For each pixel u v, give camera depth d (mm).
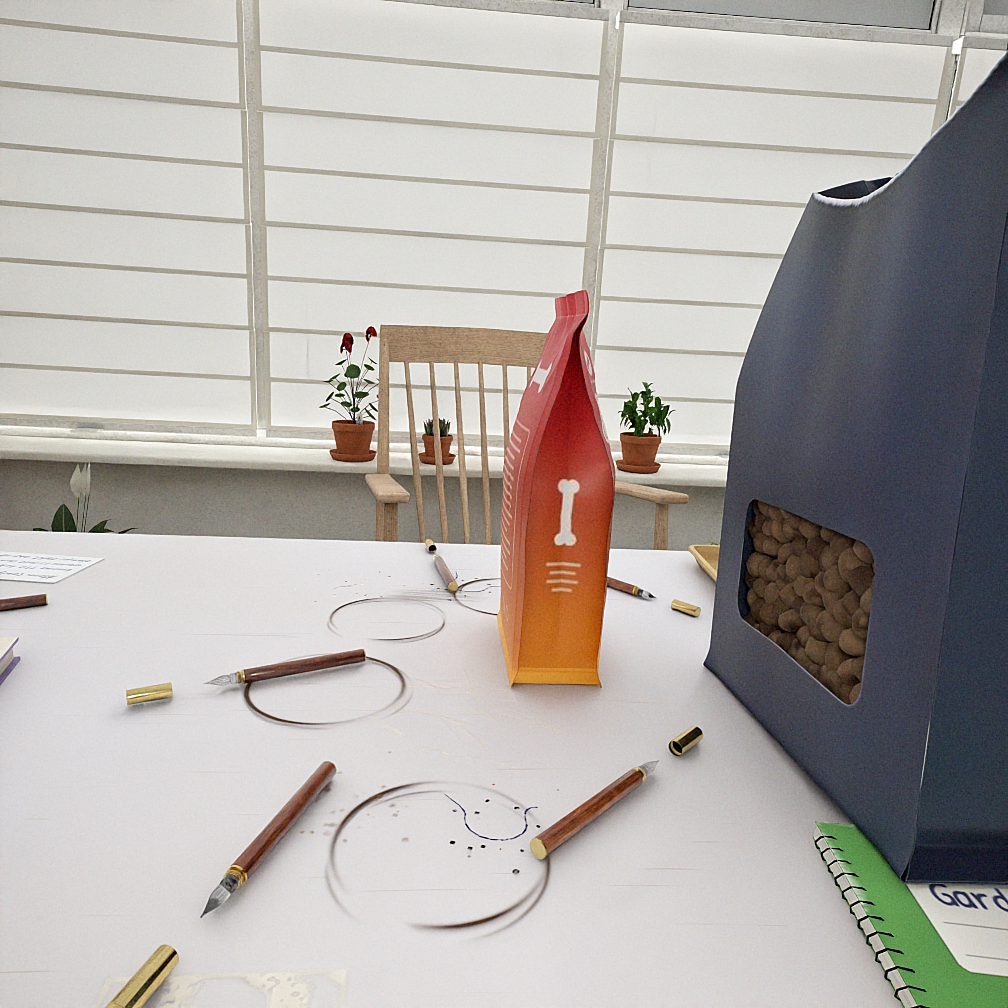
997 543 307
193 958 282
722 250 2125
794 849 361
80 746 415
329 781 386
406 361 1895
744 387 510
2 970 274
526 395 546
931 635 310
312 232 2045
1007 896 324
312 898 313
